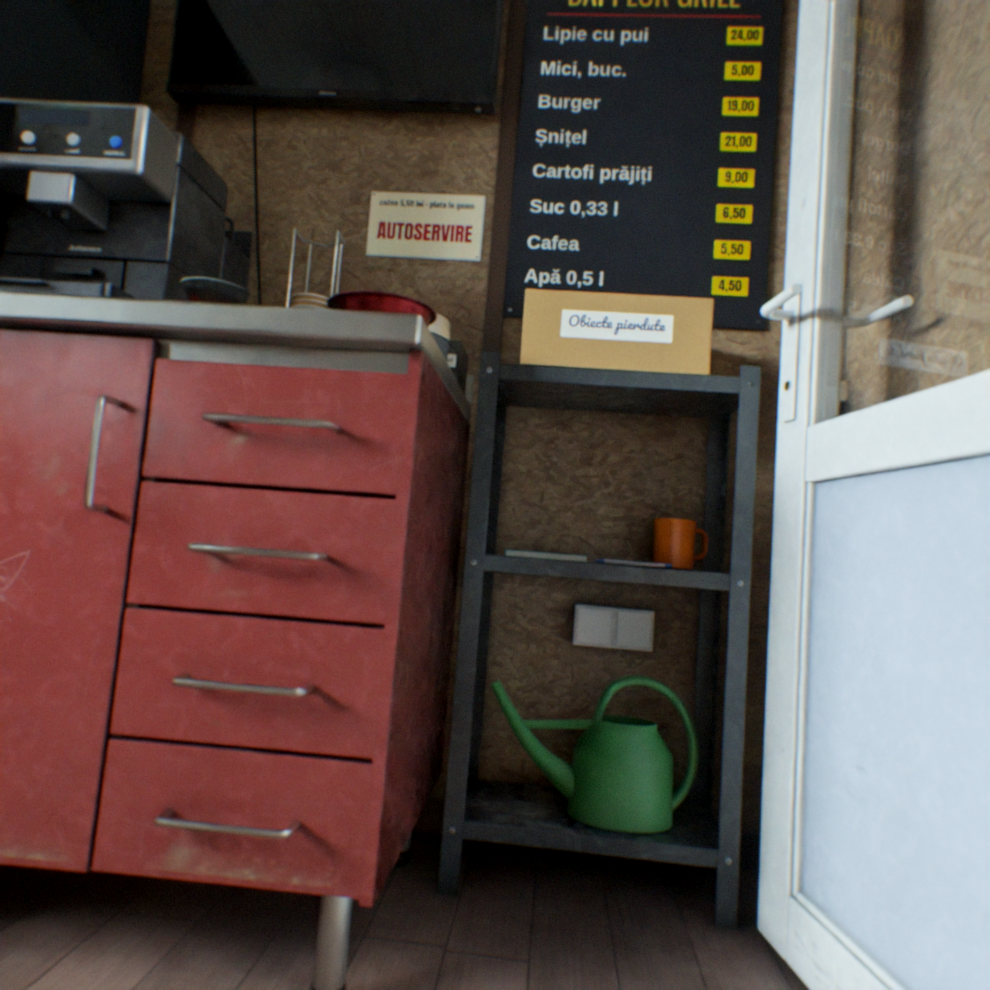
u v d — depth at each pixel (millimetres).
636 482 1569
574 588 1558
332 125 1695
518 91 1663
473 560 1312
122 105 1117
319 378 960
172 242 1204
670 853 1248
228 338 977
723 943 1177
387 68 1616
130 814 926
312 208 1680
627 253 1604
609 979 1051
